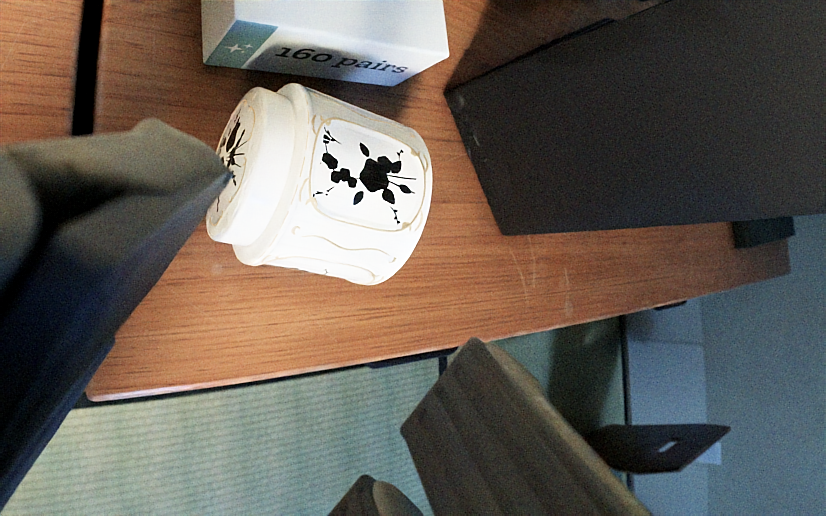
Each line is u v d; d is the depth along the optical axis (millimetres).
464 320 304
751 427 1326
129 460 822
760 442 1298
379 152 193
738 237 558
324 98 195
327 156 178
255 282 235
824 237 1214
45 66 197
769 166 194
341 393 1072
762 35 177
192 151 56
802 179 185
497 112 292
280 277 242
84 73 700
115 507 795
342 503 78
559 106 260
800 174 185
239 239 184
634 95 227
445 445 67
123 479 811
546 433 56
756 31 178
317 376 1047
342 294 260
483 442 62
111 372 195
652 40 211
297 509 975
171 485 853
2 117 185
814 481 1146
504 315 324
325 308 253
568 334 1531
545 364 1452
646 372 1627
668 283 453
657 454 1155
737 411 1366
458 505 59
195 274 220
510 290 330
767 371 1309
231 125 202
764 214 203
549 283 354
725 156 207
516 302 332
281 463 974
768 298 1328
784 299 1291
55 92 198
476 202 325
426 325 287
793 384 1244
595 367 1588
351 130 190
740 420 1355
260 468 949
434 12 255
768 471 1264
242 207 172
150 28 224
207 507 880
